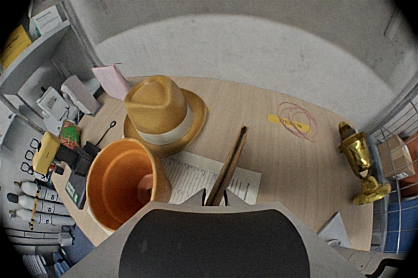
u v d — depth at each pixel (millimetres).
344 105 304
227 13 221
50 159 120
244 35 268
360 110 271
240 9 202
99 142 305
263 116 333
